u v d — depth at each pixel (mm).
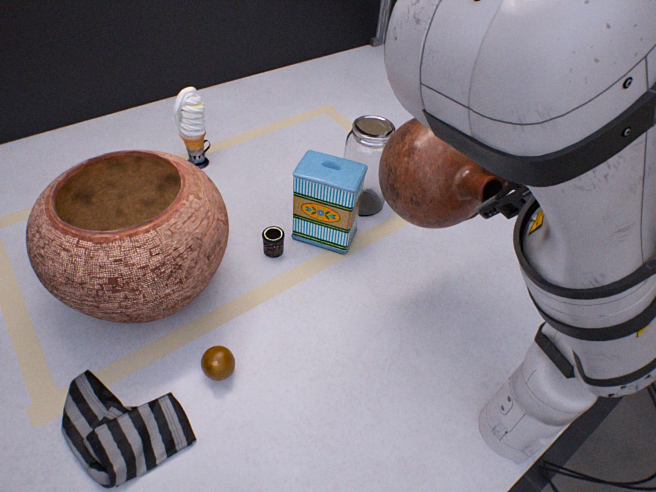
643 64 143
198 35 1253
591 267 246
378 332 808
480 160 189
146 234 624
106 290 615
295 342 782
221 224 720
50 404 678
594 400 532
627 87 146
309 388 726
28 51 1026
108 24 1094
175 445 640
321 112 1315
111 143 1147
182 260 648
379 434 682
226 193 1041
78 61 1106
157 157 741
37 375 708
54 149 1115
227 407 695
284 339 785
